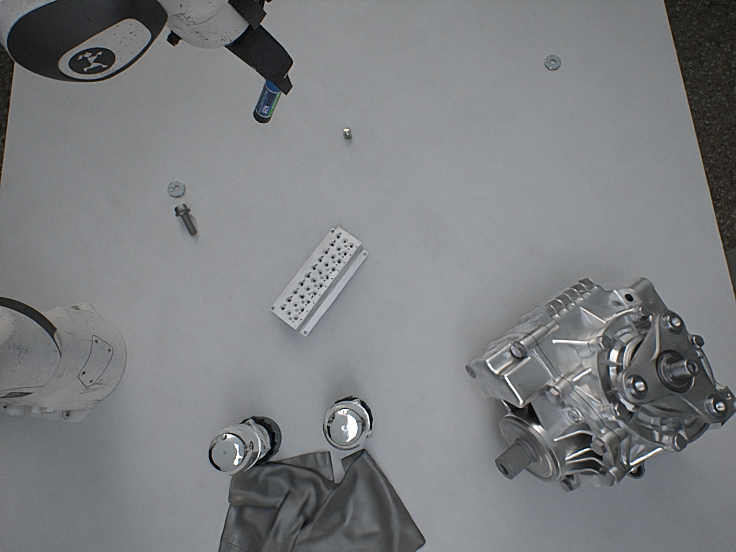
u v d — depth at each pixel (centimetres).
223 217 83.2
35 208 84.1
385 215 82.9
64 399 69.1
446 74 88.9
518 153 85.1
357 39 90.8
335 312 79.2
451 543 71.2
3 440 75.4
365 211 83.1
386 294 79.7
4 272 81.5
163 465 74.2
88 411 75.7
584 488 72.6
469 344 77.7
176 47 91.0
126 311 79.7
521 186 83.7
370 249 81.5
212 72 89.7
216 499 73.0
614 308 65.7
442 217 82.6
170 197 84.2
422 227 82.3
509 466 61.0
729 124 165.0
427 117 86.9
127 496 73.3
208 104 88.2
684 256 80.5
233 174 85.0
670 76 88.1
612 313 65.3
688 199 82.7
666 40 89.8
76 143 86.8
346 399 70.6
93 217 83.5
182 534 72.0
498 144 85.5
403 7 92.3
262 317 79.2
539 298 79.2
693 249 80.7
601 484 62.2
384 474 72.5
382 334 78.3
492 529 71.5
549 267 80.4
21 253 82.3
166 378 77.2
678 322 58.9
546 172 84.2
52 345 62.5
